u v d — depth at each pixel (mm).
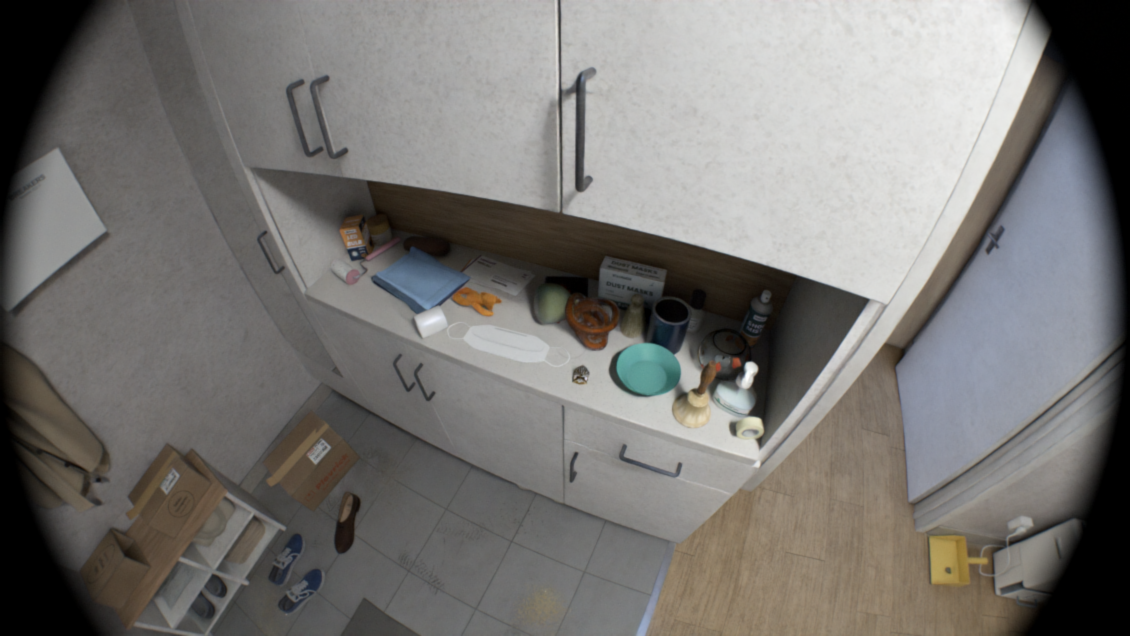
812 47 257
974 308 1226
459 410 1080
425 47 402
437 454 1630
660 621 1133
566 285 1012
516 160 472
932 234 575
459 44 387
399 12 377
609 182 443
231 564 1120
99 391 738
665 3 286
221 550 1014
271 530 1261
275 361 1475
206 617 917
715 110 338
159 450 966
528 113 421
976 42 176
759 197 377
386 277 1050
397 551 1313
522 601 1202
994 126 393
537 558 1322
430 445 1660
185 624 842
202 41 512
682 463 795
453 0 349
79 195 554
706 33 291
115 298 764
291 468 1343
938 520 1100
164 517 807
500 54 380
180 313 1005
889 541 1208
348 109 512
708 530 1371
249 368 1346
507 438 1072
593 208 476
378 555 1293
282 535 1295
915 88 231
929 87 223
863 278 374
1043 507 793
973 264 1281
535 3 327
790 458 1562
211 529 1026
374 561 1274
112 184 675
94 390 721
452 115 459
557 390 810
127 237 765
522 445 1063
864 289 382
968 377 1170
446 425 1219
